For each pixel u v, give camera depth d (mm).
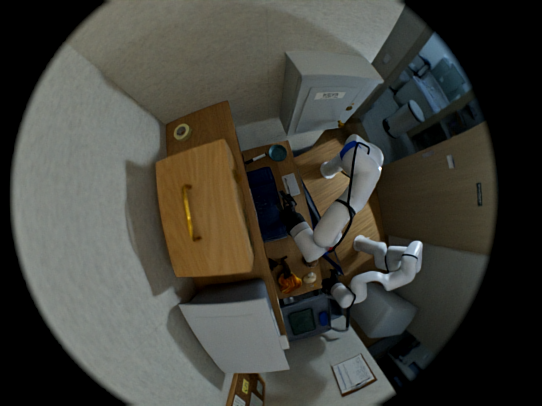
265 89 407
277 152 866
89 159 145
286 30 190
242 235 265
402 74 1110
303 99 347
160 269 275
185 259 270
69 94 64
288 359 641
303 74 247
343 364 406
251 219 387
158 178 287
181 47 186
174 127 428
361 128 1672
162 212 281
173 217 278
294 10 130
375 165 368
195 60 236
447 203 493
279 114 576
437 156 547
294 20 159
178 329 230
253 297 265
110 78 158
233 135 408
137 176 278
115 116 205
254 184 783
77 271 83
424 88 870
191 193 278
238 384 247
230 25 164
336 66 243
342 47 224
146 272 230
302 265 812
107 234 167
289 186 849
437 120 791
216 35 183
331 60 245
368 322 822
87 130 133
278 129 714
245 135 704
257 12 138
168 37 146
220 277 382
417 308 627
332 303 1045
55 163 70
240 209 305
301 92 315
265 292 311
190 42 181
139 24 79
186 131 402
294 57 252
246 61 280
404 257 387
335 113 436
